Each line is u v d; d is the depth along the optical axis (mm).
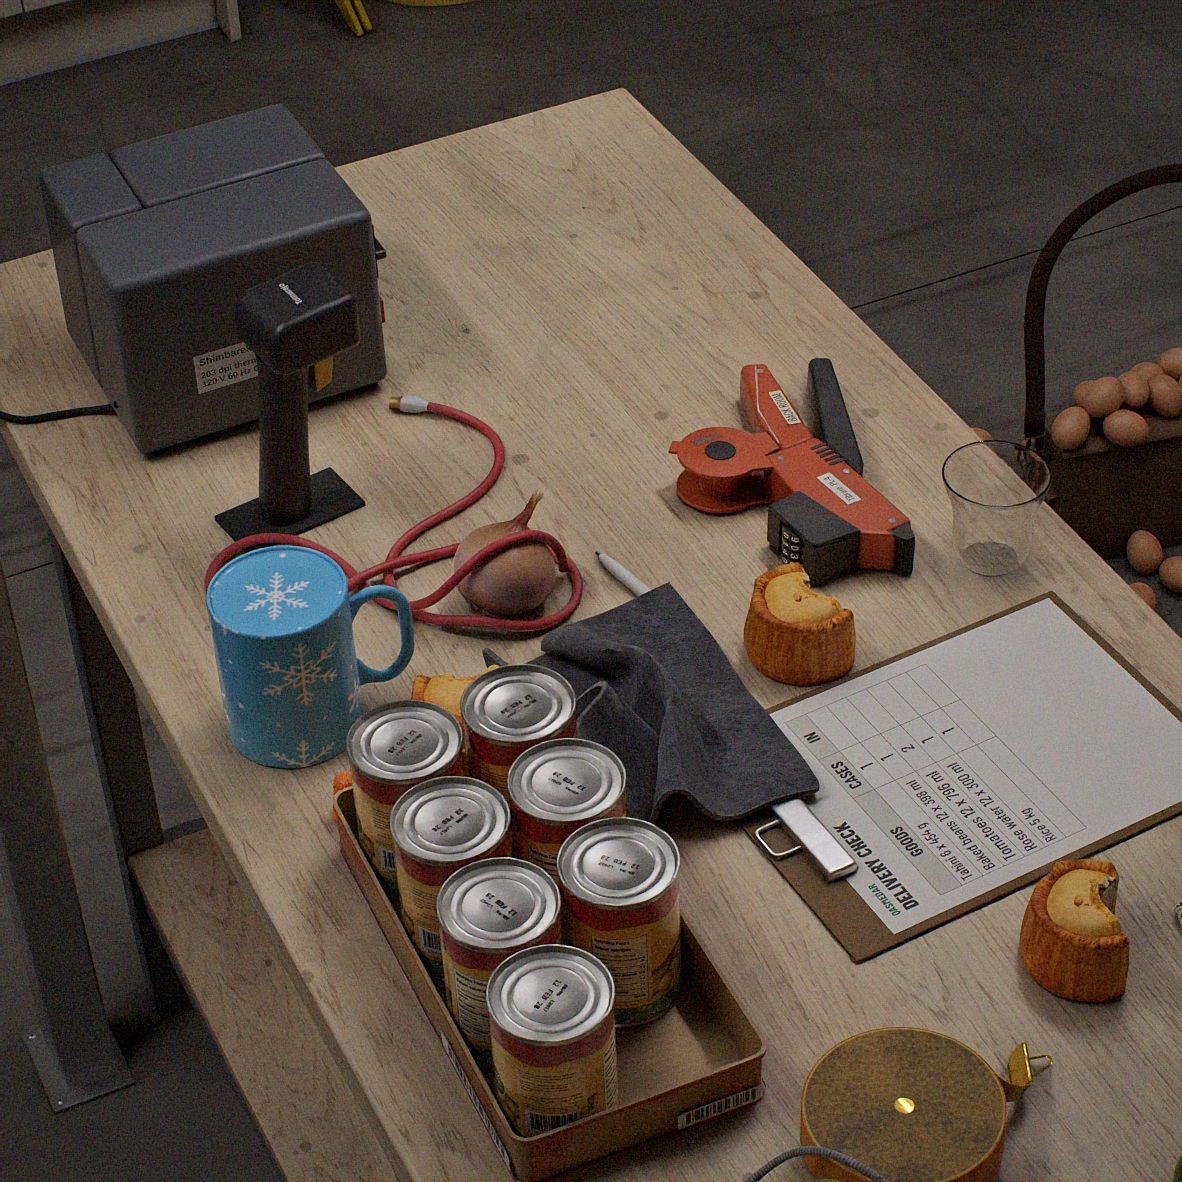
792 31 4475
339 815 1759
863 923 1723
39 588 3439
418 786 1680
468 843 1644
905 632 1942
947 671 1903
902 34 4454
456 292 2300
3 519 3552
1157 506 3350
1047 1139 1588
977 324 3801
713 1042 1654
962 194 4065
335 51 4486
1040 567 1991
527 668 1762
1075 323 3794
